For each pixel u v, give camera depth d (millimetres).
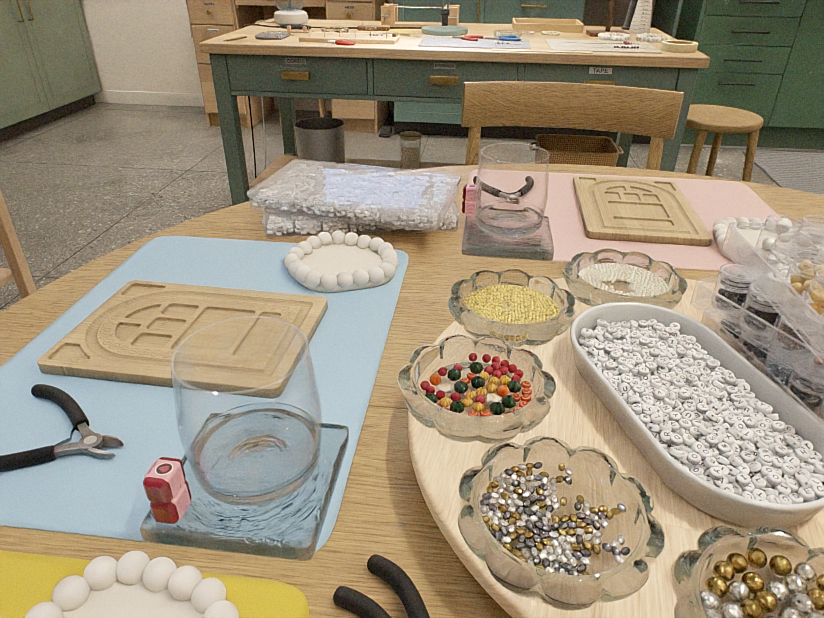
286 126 2754
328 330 534
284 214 725
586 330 436
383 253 630
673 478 325
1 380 469
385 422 434
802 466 330
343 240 668
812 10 3194
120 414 437
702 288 535
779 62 3337
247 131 3863
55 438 415
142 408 443
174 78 4350
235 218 750
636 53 1859
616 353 412
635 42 2040
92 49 4311
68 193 2892
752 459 334
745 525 311
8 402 447
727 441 343
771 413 374
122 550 341
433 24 2359
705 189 853
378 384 471
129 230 2532
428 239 702
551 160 2278
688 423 354
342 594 309
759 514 301
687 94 1887
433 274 628
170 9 4111
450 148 3590
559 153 2258
